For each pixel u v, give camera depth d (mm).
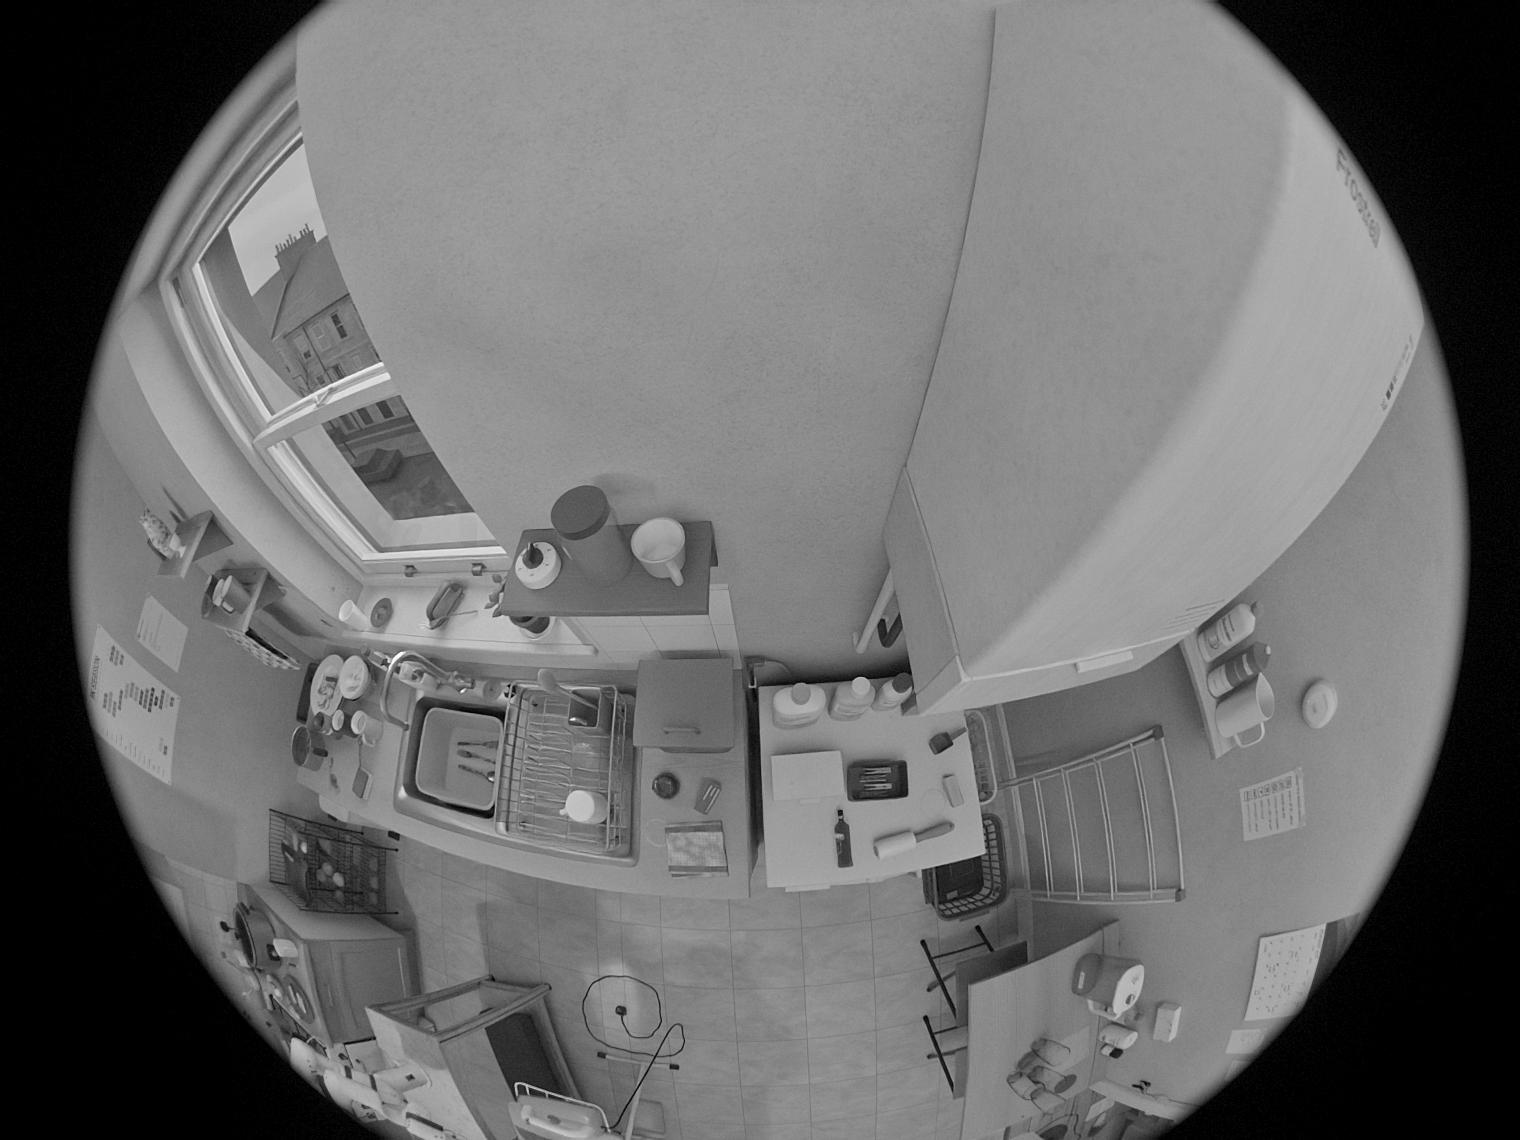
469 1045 724
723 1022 1085
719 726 896
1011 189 216
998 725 1809
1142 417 160
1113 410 182
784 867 906
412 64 98
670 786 950
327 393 566
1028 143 175
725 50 177
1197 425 128
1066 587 247
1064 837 1173
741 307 382
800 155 260
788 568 770
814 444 536
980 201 262
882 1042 986
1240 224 60
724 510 633
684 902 1442
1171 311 122
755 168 270
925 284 360
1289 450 128
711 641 1001
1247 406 112
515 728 976
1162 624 350
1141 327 146
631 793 959
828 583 820
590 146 234
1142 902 635
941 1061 752
